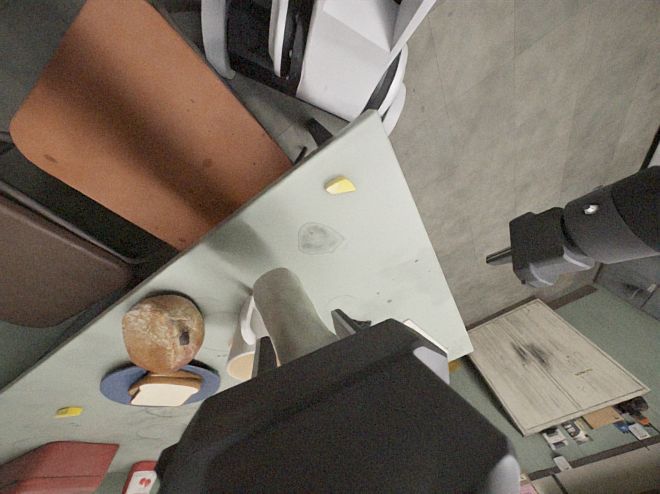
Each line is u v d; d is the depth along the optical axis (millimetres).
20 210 442
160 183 450
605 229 214
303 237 274
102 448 526
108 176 423
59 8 542
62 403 391
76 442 496
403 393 69
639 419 1507
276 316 164
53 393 368
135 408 458
